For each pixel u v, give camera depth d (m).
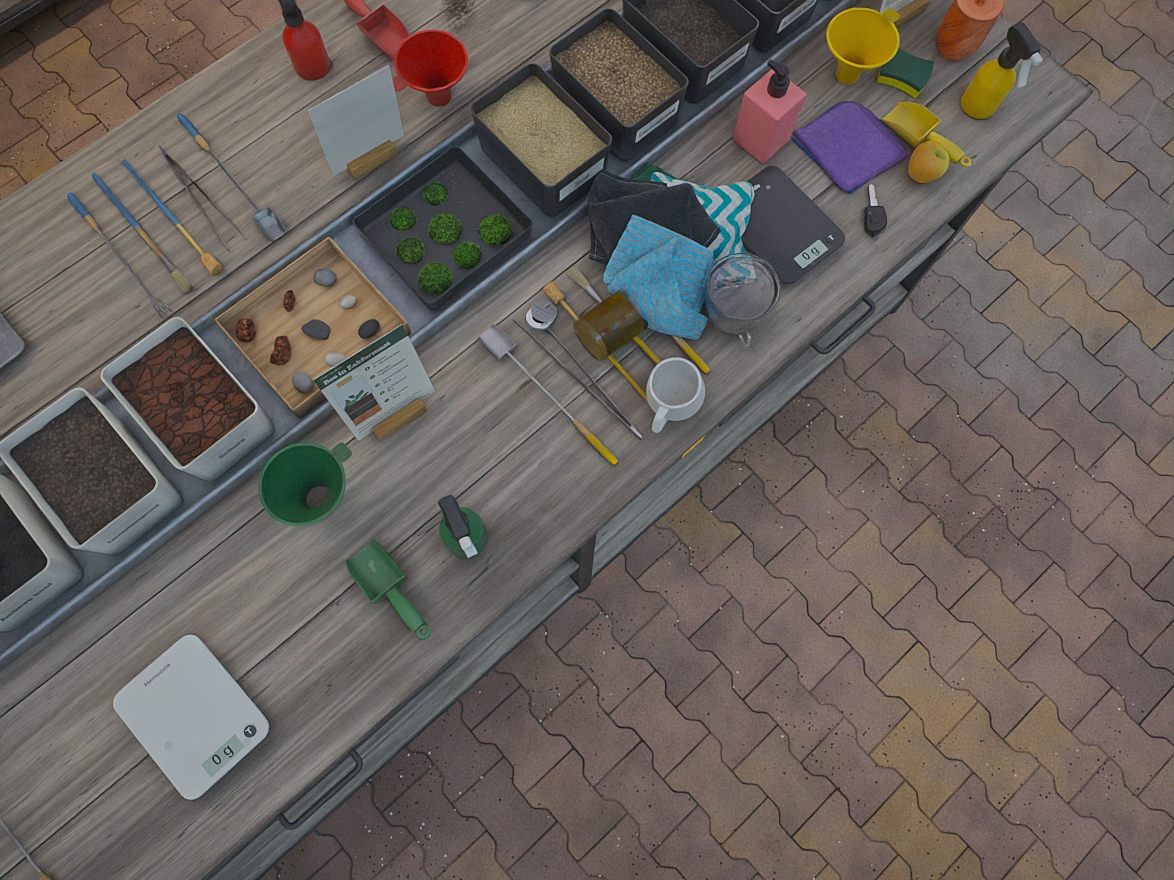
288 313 1.509
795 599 2.308
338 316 1.509
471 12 1.709
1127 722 2.233
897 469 2.416
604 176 1.539
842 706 2.232
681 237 1.474
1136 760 2.207
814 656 2.266
